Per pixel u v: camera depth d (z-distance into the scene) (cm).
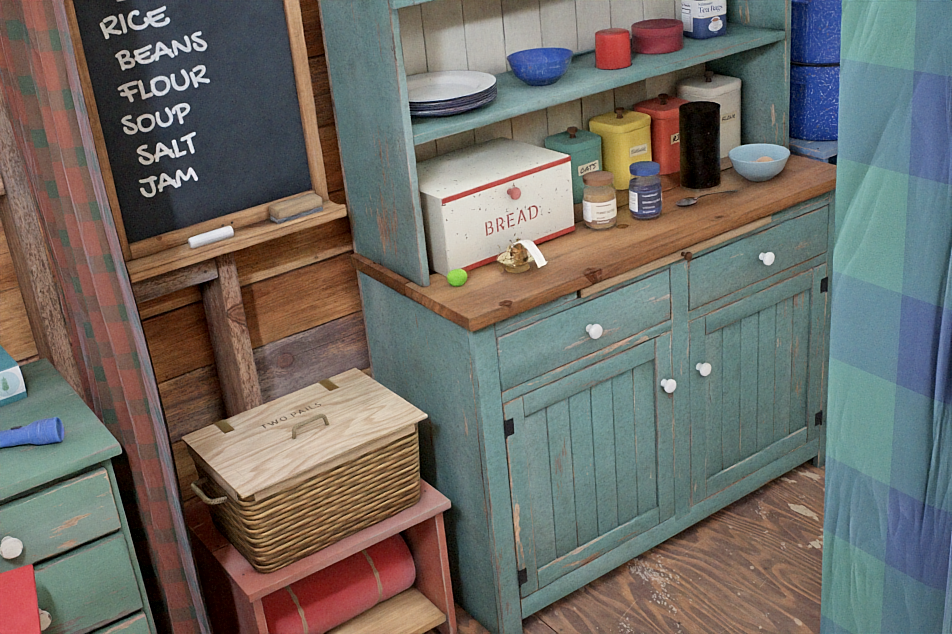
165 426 199.1
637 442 273.3
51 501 193.9
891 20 52.2
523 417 248.4
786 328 293.2
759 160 287.1
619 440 269.4
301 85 245.0
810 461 323.3
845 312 59.5
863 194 56.4
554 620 273.6
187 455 276.0
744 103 305.0
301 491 232.2
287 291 278.1
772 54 291.7
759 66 296.6
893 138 54.0
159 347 263.3
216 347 267.9
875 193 55.8
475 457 249.7
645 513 282.2
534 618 275.0
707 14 283.7
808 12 301.4
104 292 187.4
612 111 294.6
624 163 286.4
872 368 59.1
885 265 56.5
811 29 302.7
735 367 286.0
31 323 242.0
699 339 273.9
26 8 172.5
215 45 232.8
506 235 253.8
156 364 264.1
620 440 269.6
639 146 287.2
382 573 265.6
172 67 229.1
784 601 271.4
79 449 197.0
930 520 58.8
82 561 200.6
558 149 279.6
